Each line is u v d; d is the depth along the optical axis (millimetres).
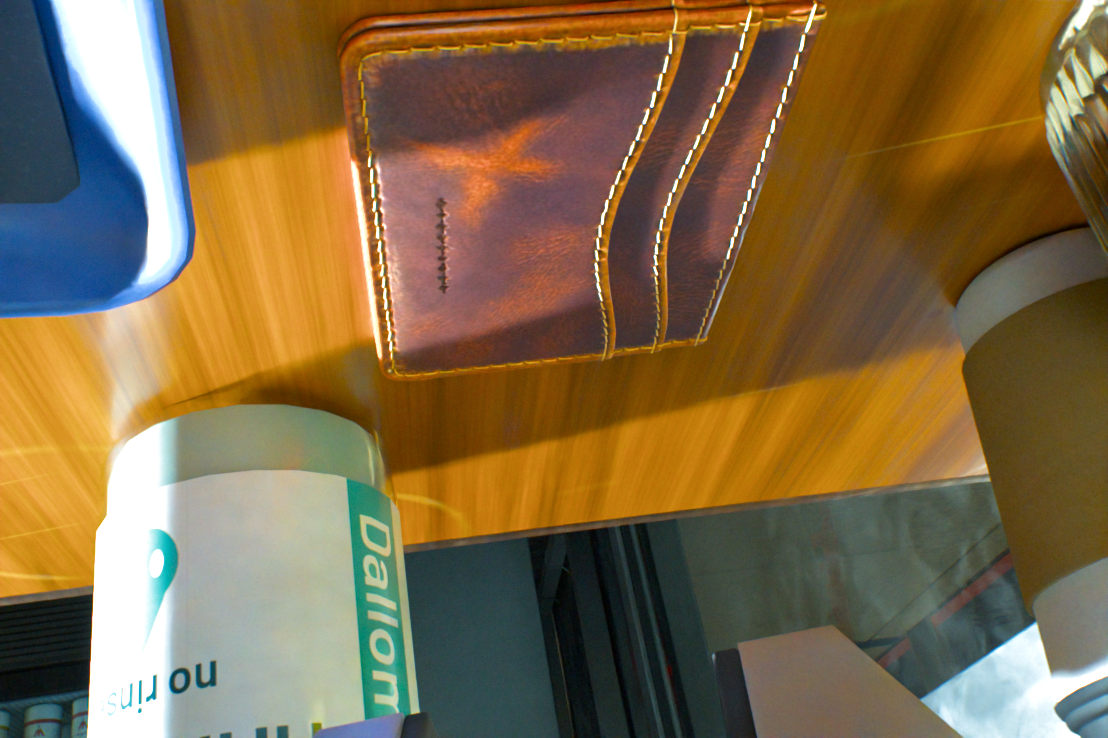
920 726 66
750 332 259
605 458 308
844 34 180
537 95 171
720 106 182
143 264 179
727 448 316
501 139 178
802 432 315
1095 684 203
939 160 213
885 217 227
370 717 217
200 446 235
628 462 313
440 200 189
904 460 346
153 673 211
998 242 243
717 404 290
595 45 165
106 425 247
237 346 229
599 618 2311
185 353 228
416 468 293
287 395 249
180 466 233
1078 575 211
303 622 217
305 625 217
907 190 220
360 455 251
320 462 241
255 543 222
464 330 227
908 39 183
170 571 220
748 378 280
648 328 240
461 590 1717
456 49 162
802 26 171
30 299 181
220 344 227
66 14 145
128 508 232
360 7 159
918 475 359
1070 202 234
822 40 180
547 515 337
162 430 240
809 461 334
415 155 179
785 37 172
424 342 229
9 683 2370
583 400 275
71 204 176
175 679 209
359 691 217
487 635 1684
